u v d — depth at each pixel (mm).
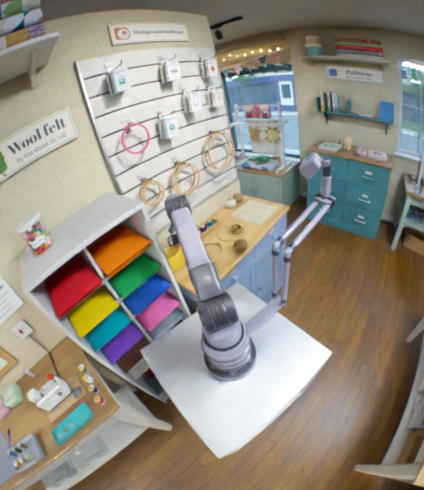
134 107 849
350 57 1264
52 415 604
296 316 1690
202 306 556
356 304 1607
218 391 707
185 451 1026
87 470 758
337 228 2415
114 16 526
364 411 943
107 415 634
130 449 1044
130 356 1010
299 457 856
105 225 664
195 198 1366
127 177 977
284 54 1845
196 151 1234
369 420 878
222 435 571
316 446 881
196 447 1043
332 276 1905
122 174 952
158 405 1318
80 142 753
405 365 1048
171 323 1115
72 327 752
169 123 942
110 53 637
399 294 1519
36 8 198
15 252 679
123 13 541
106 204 813
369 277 1771
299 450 895
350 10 725
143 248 837
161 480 854
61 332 946
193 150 1215
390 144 1742
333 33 1280
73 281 739
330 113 2059
